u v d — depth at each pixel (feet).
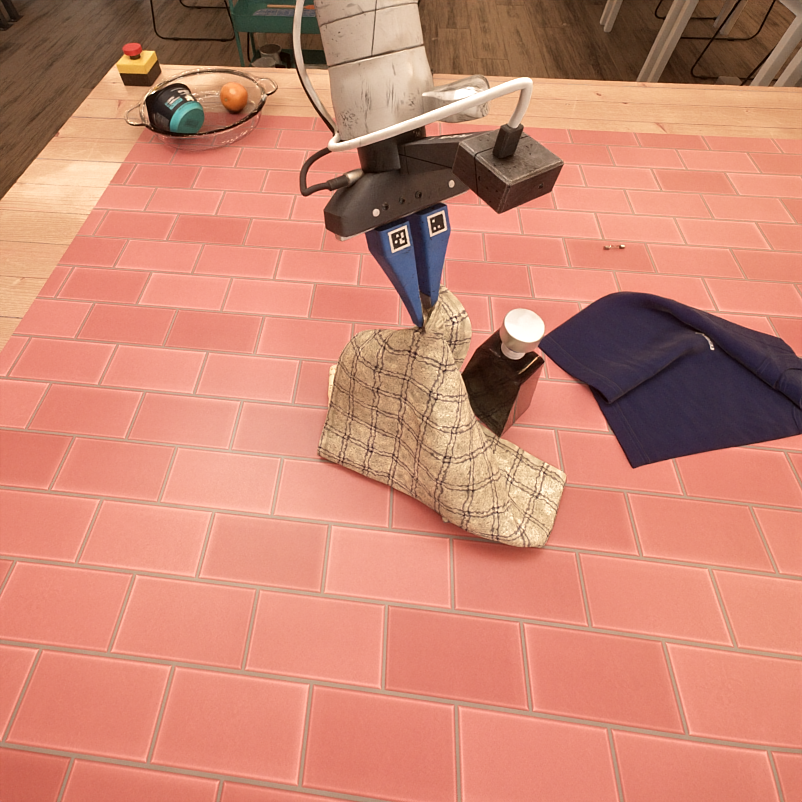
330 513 1.760
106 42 9.537
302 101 3.534
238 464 1.877
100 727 1.411
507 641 1.518
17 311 2.366
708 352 2.120
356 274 2.478
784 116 3.321
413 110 1.079
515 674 1.468
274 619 1.562
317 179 2.962
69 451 1.920
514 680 1.459
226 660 1.499
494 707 1.422
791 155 3.043
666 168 2.981
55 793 1.329
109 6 10.658
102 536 1.724
